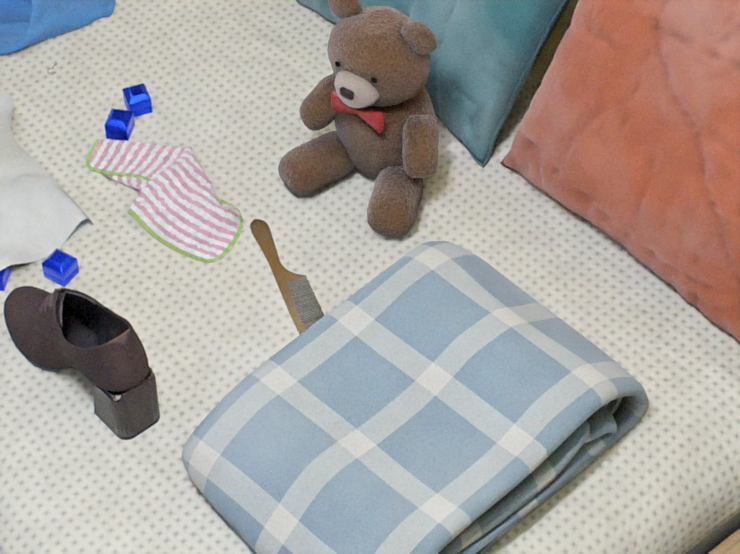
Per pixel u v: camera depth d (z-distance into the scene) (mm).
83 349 2178
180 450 2229
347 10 2333
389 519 2064
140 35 2655
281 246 2418
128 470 2213
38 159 2514
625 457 2217
